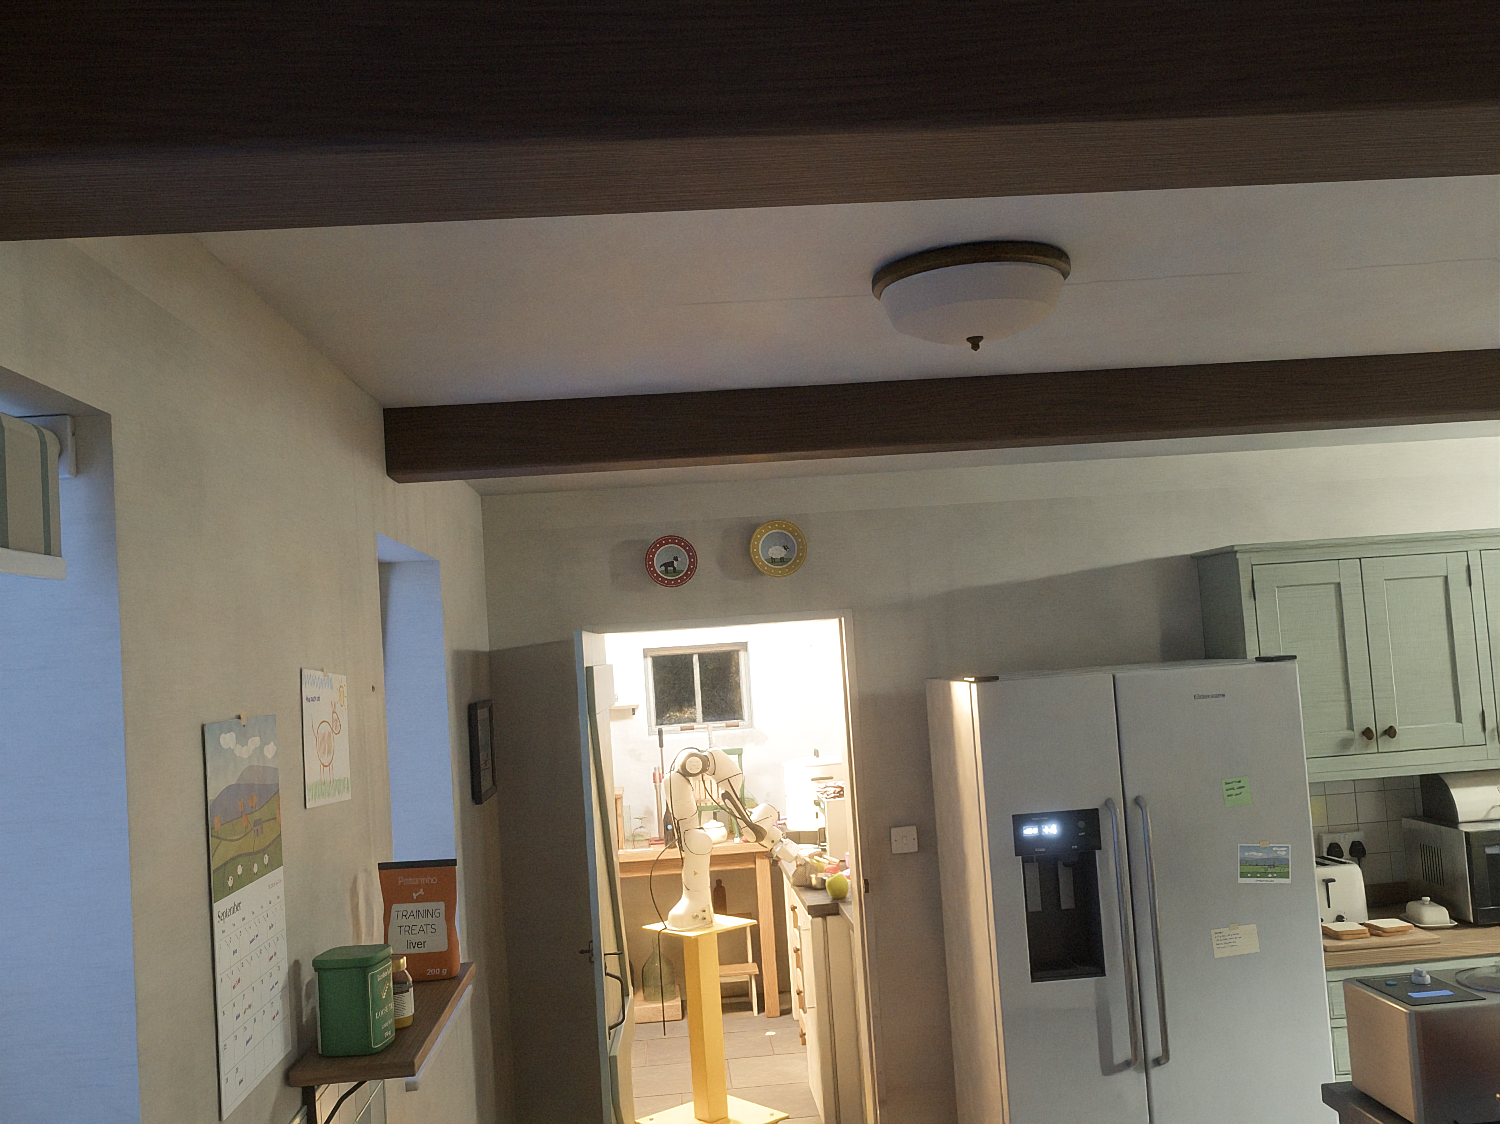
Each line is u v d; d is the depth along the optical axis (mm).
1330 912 4248
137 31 1016
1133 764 3791
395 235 1776
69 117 1009
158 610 1529
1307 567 4339
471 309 2165
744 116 1043
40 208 1103
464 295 2082
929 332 2096
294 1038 1947
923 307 2033
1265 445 4565
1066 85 1062
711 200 1194
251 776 1811
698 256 1964
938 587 4592
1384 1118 2662
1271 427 3096
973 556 4606
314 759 2147
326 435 2378
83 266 1380
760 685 7829
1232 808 3802
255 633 1890
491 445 2929
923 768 4551
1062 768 3777
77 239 1369
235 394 1864
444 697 3553
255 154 1024
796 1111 5704
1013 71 1060
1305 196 1874
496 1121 3944
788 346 2586
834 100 1049
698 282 2102
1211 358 2988
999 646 4595
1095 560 4634
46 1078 1388
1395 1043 2639
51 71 1010
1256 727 3821
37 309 1266
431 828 3531
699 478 4432
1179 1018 3756
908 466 4494
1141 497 4658
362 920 2417
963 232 1933
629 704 7775
